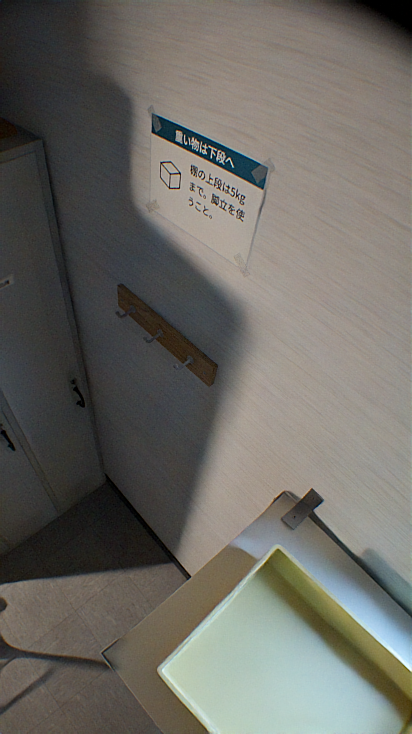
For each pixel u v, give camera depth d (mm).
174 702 615
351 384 542
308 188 433
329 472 684
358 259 434
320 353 557
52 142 796
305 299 526
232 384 774
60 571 2084
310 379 601
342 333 509
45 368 1311
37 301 1100
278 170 449
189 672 637
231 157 487
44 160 836
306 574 651
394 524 619
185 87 476
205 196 561
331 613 658
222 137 481
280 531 772
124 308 928
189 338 805
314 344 557
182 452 1173
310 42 332
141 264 795
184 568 2005
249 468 904
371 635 598
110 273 919
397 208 368
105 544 2165
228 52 403
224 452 959
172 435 1162
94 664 1850
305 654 650
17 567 2089
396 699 606
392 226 383
